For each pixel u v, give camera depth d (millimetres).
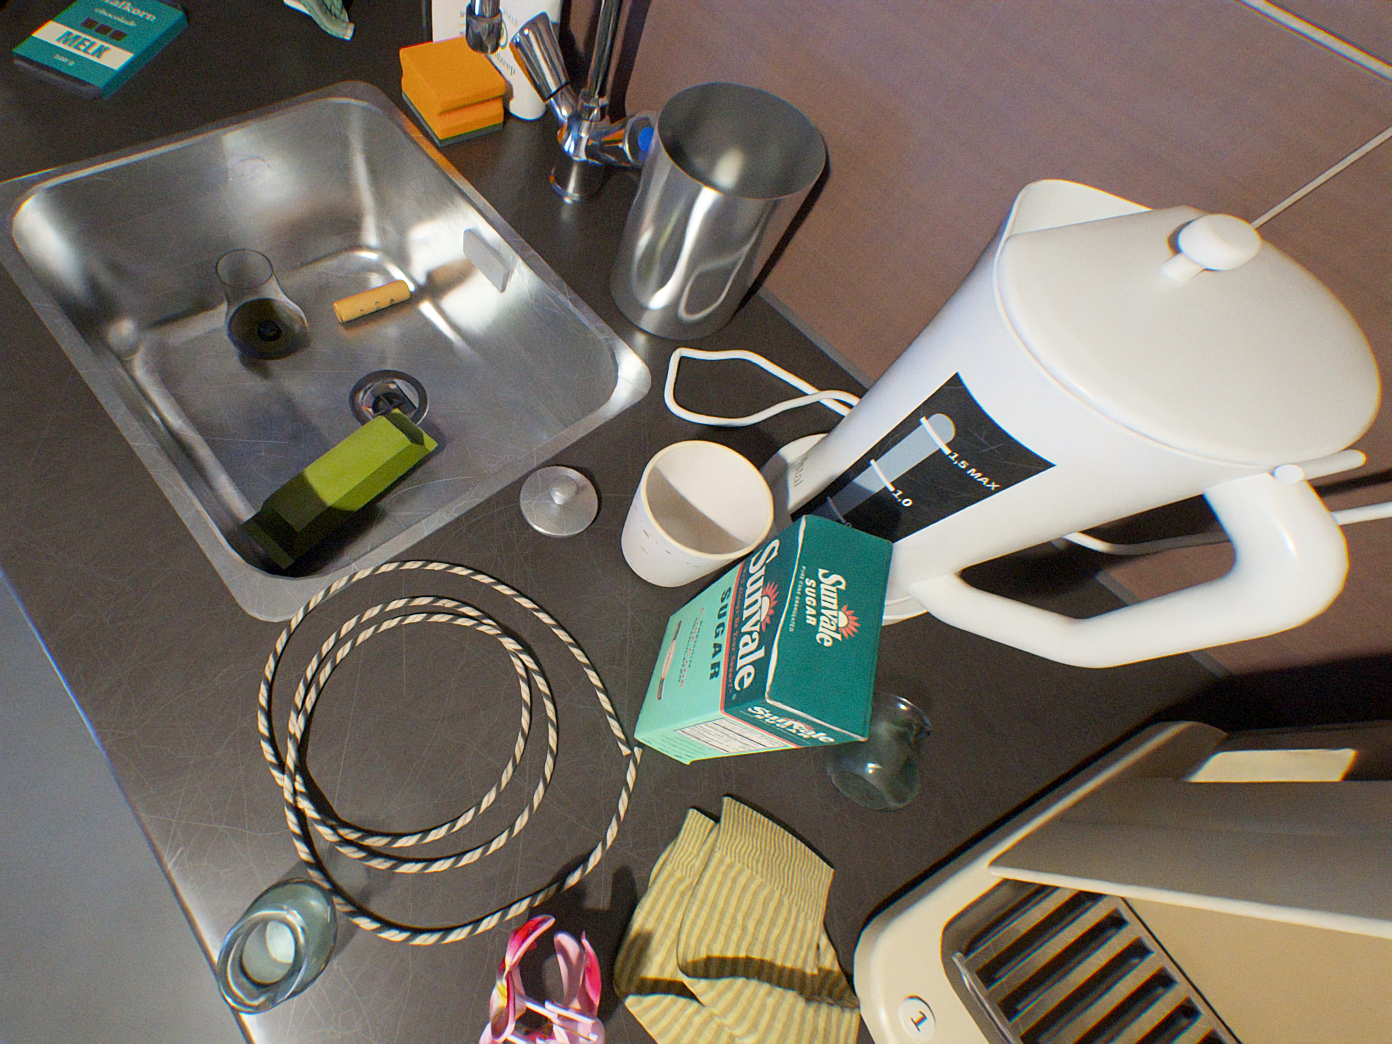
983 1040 329
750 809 377
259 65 613
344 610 405
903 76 410
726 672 281
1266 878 262
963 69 386
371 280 744
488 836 361
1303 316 264
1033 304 258
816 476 405
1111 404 242
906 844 387
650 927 345
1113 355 247
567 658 408
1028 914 335
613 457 478
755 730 273
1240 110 320
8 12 597
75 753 1118
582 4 565
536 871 356
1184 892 274
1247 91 315
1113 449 252
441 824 360
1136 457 251
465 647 403
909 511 341
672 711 333
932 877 371
